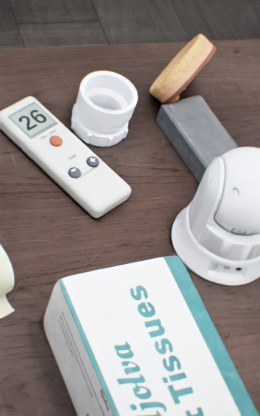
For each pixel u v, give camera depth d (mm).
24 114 1111
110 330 911
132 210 1092
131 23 2402
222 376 909
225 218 1008
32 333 976
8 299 992
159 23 2424
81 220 1068
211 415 883
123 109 1103
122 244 1062
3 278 954
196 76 1235
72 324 914
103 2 2423
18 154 1102
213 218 1020
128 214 1087
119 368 890
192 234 1052
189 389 894
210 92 1224
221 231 1027
